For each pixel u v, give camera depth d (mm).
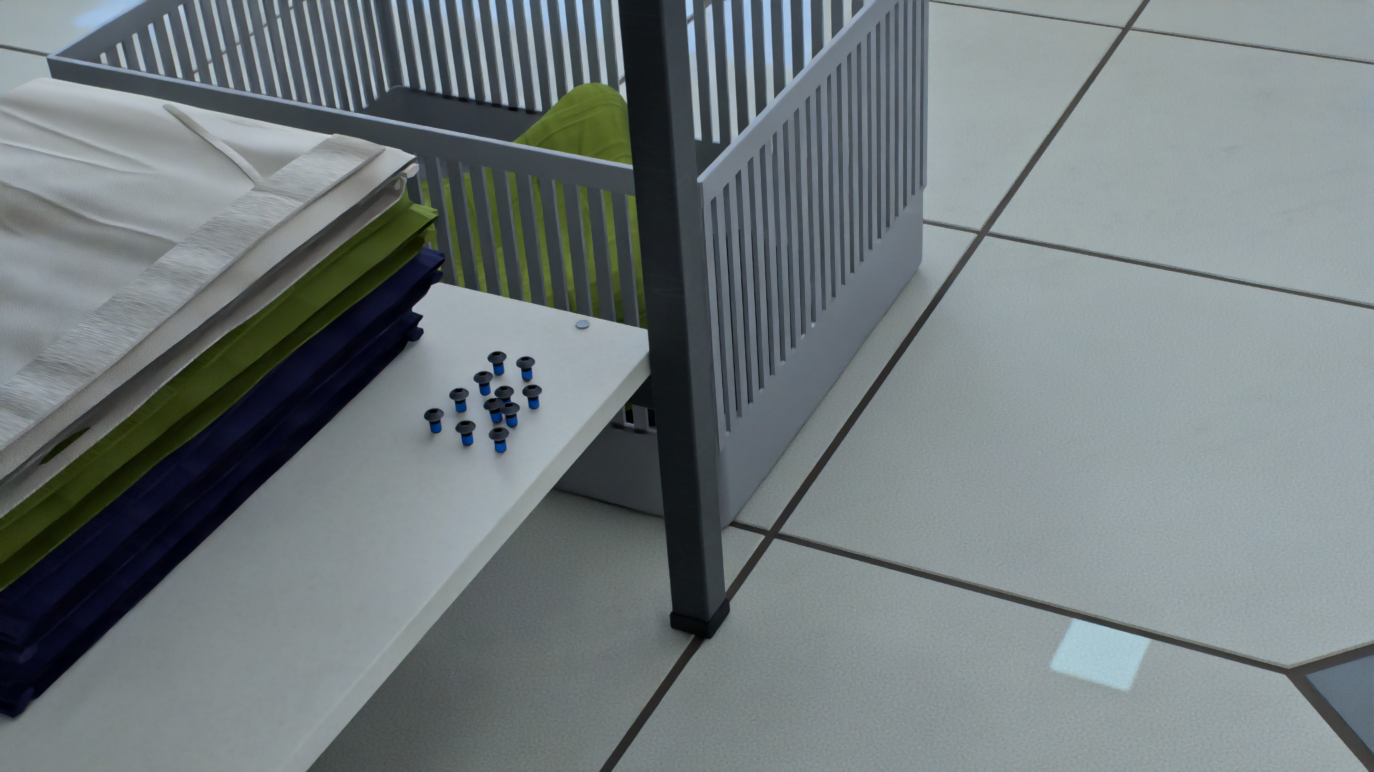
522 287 1182
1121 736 1061
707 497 1093
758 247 1167
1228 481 1239
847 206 1293
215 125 1045
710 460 1086
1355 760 1037
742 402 1198
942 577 1181
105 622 882
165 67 1361
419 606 882
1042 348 1375
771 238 1183
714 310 1128
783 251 1206
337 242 976
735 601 1172
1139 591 1158
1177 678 1096
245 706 834
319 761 1081
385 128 1156
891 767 1053
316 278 960
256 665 855
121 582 872
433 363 1045
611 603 1177
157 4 1338
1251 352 1355
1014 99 1692
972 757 1055
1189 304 1410
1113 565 1179
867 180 1318
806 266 1248
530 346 1053
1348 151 1582
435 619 895
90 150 1027
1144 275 1446
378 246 986
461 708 1109
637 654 1138
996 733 1069
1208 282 1433
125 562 871
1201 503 1222
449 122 1618
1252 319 1389
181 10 1959
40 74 1854
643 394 1061
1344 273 1432
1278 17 1797
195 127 1041
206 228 940
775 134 1155
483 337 1063
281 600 891
